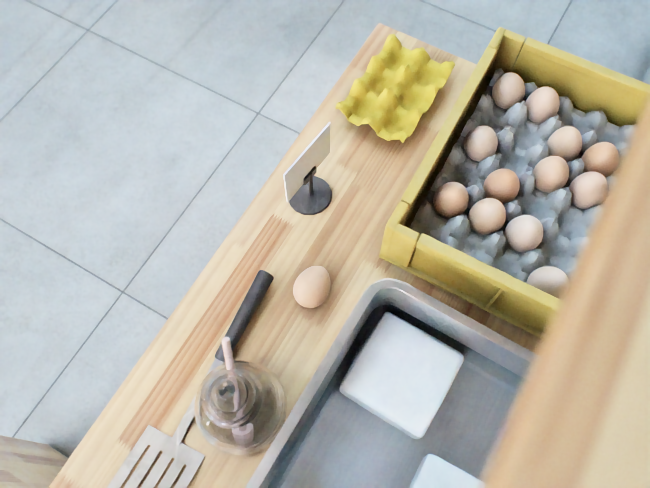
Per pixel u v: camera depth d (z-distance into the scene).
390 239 0.667
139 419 0.658
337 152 0.802
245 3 1.746
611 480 0.140
